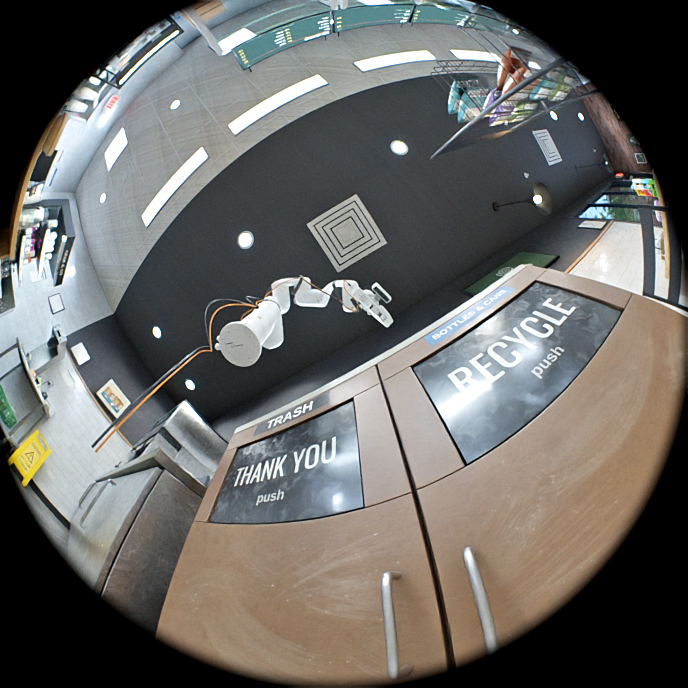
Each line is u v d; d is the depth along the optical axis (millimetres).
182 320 2262
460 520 135
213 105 1305
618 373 94
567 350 191
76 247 1519
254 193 1800
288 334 2324
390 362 475
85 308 1655
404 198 1826
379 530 173
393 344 1781
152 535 220
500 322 348
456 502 156
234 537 230
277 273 2098
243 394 2617
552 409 155
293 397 2004
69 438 826
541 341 242
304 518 237
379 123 1517
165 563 184
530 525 81
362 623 67
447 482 183
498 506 121
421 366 405
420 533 146
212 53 816
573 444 105
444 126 1466
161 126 1288
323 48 1016
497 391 244
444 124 1455
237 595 117
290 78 1244
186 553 201
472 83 293
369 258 2049
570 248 1047
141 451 1015
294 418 498
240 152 1616
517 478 131
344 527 196
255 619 78
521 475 130
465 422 242
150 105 1049
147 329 2303
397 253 2027
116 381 1885
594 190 1224
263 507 287
